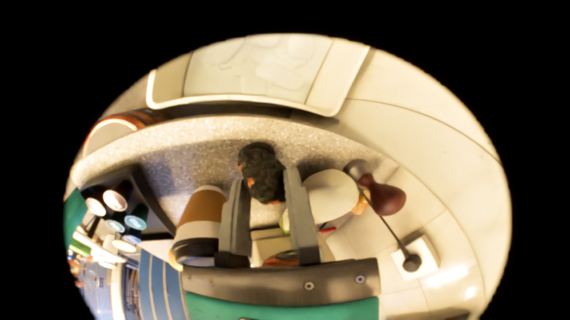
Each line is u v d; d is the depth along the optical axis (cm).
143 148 5.7
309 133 11.3
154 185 10.0
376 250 29.6
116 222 7.4
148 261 121.2
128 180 6.9
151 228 15.0
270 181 8.2
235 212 8.5
